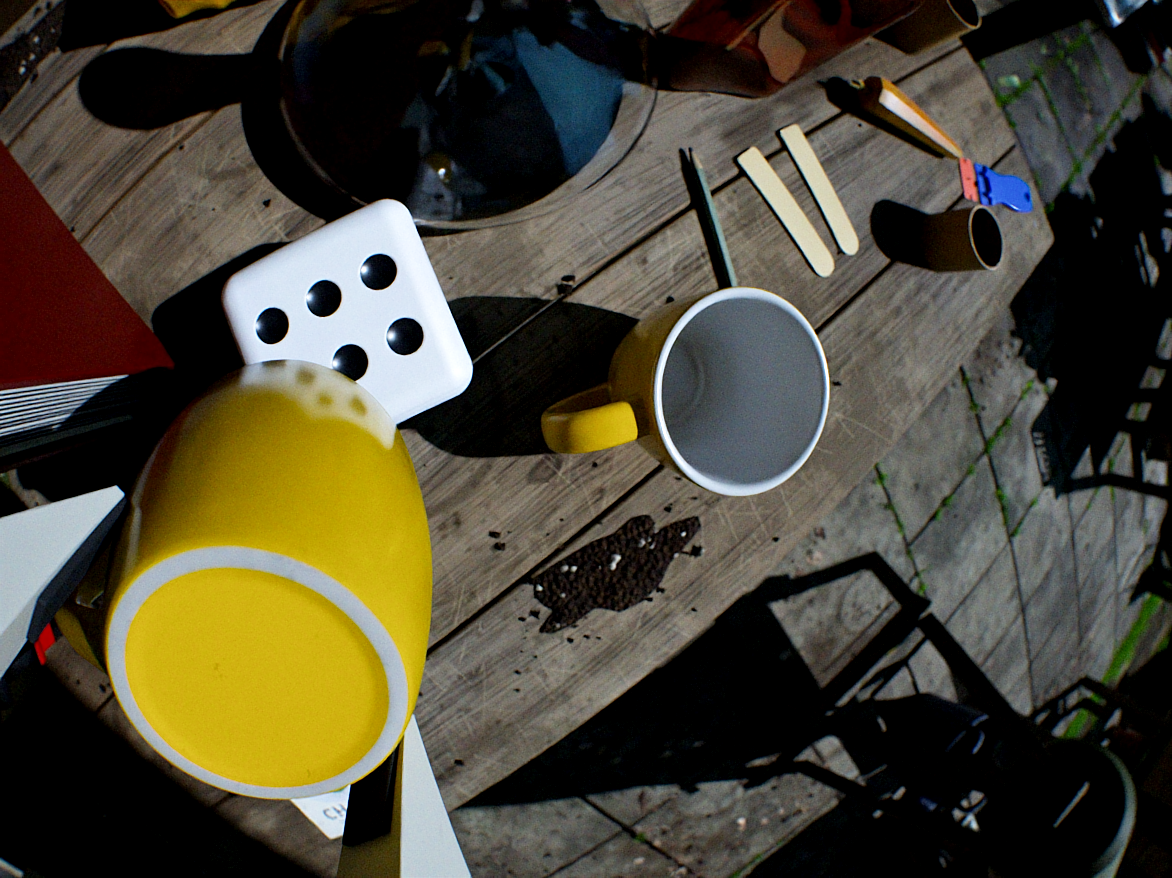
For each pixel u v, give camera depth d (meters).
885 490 1.402
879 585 1.450
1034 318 1.490
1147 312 1.542
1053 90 1.420
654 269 0.327
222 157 0.255
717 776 1.427
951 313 0.392
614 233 0.319
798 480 0.375
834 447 0.378
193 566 0.072
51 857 0.238
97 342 0.189
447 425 0.314
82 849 0.246
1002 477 1.545
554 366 0.323
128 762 0.288
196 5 0.211
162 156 0.246
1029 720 1.216
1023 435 1.552
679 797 1.409
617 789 1.349
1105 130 1.547
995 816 0.671
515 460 0.326
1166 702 2.732
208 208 0.259
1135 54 1.534
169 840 0.263
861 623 1.457
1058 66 1.420
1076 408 1.649
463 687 0.341
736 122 0.325
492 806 1.269
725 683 1.365
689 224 0.328
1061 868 0.499
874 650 1.127
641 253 0.324
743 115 0.325
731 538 0.368
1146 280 1.519
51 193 0.223
